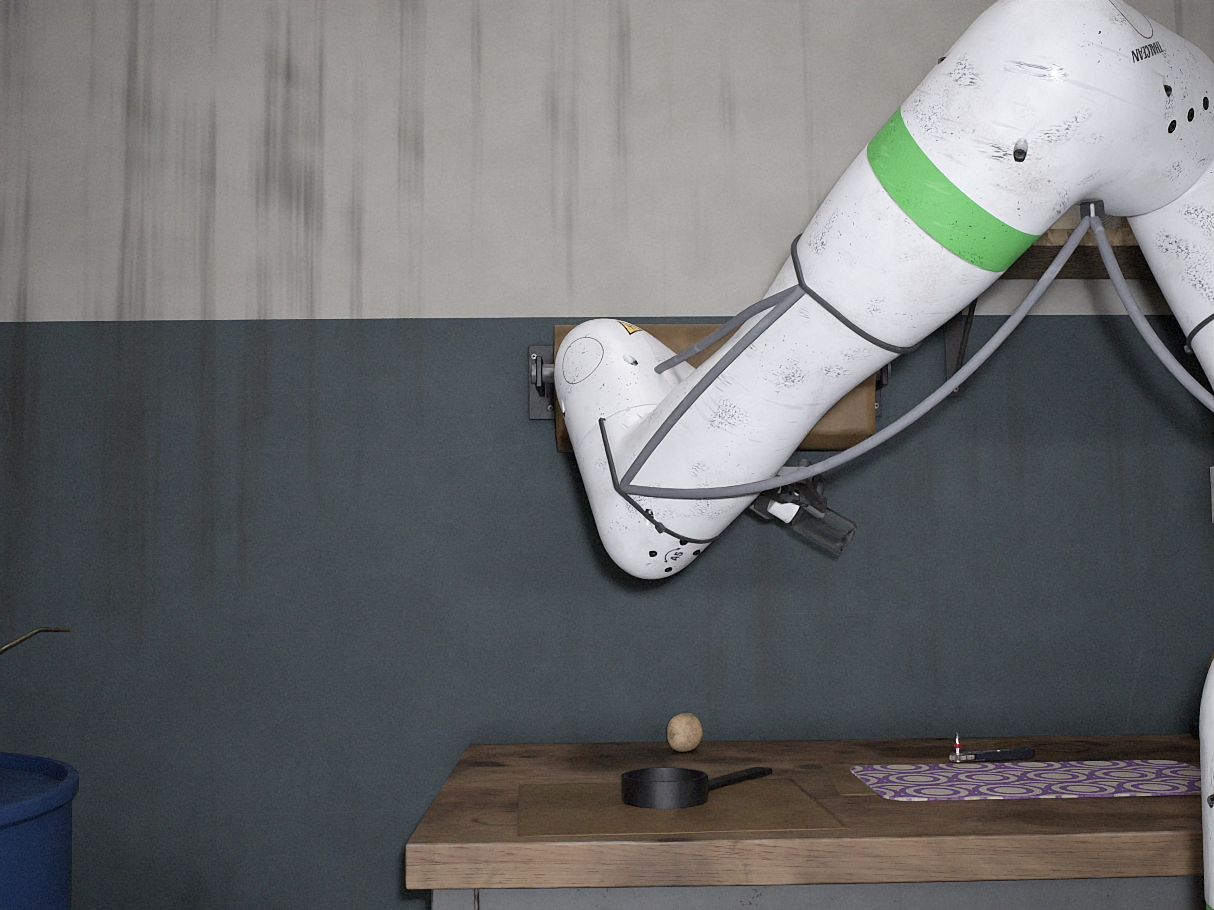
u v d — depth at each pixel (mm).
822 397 908
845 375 890
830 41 1796
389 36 1787
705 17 1796
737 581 1736
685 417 948
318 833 1702
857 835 1138
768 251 1772
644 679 1724
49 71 1776
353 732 1713
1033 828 1155
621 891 1143
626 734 1718
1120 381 1765
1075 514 1750
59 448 1736
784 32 1796
